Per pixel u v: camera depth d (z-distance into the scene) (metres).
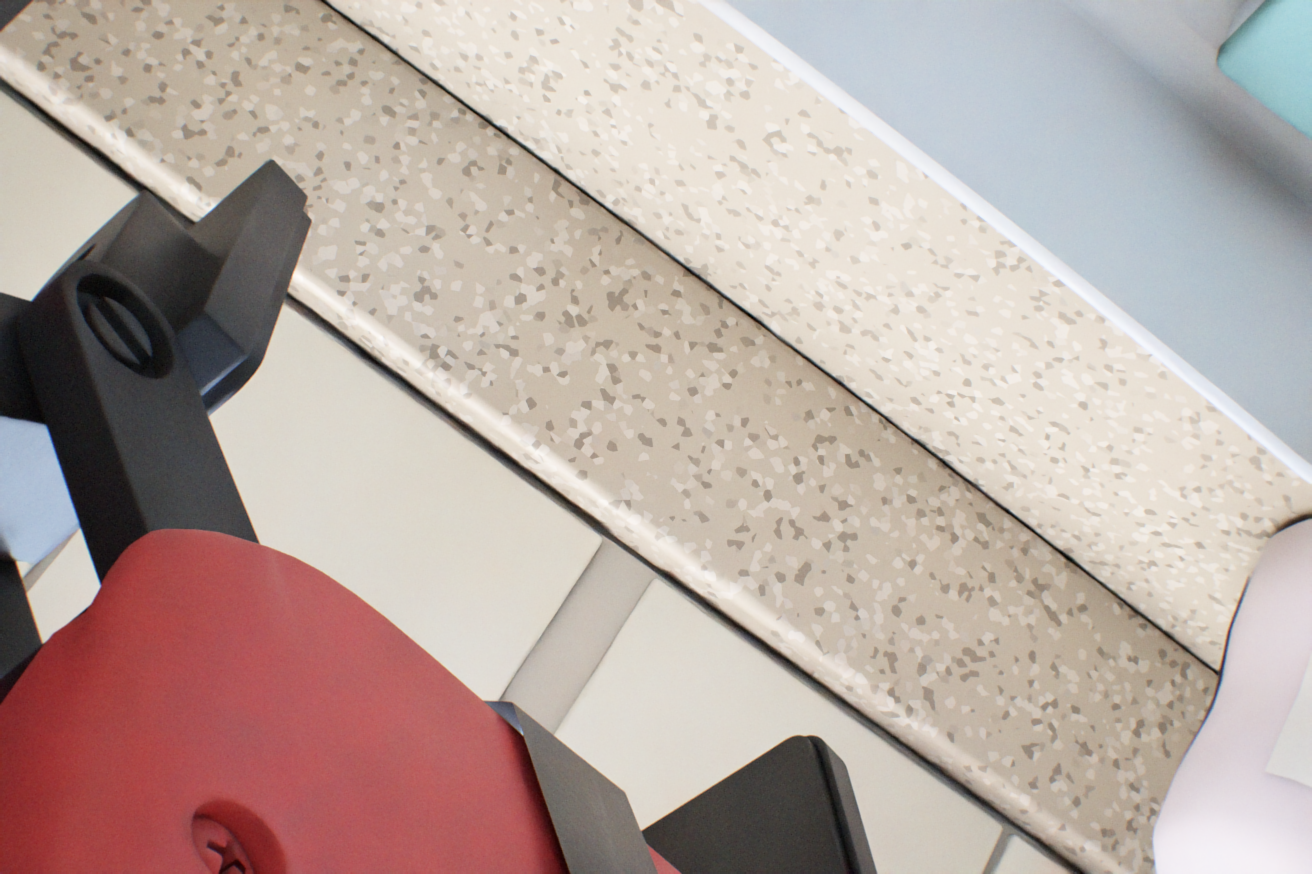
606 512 0.309
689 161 0.302
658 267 0.329
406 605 0.293
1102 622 0.337
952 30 0.201
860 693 0.313
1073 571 0.339
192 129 0.303
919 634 0.320
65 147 0.301
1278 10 0.182
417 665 0.094
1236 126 0.212
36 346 0.097
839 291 0.310
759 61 0.268
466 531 0.303
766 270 0.318
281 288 0.127
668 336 0.324
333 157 0.311
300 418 0.299
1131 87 0.209
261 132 0.308
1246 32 0.188
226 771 0.069
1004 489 0.334
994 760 0.316
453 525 0.302
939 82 0.198
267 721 0.075
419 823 0.079
